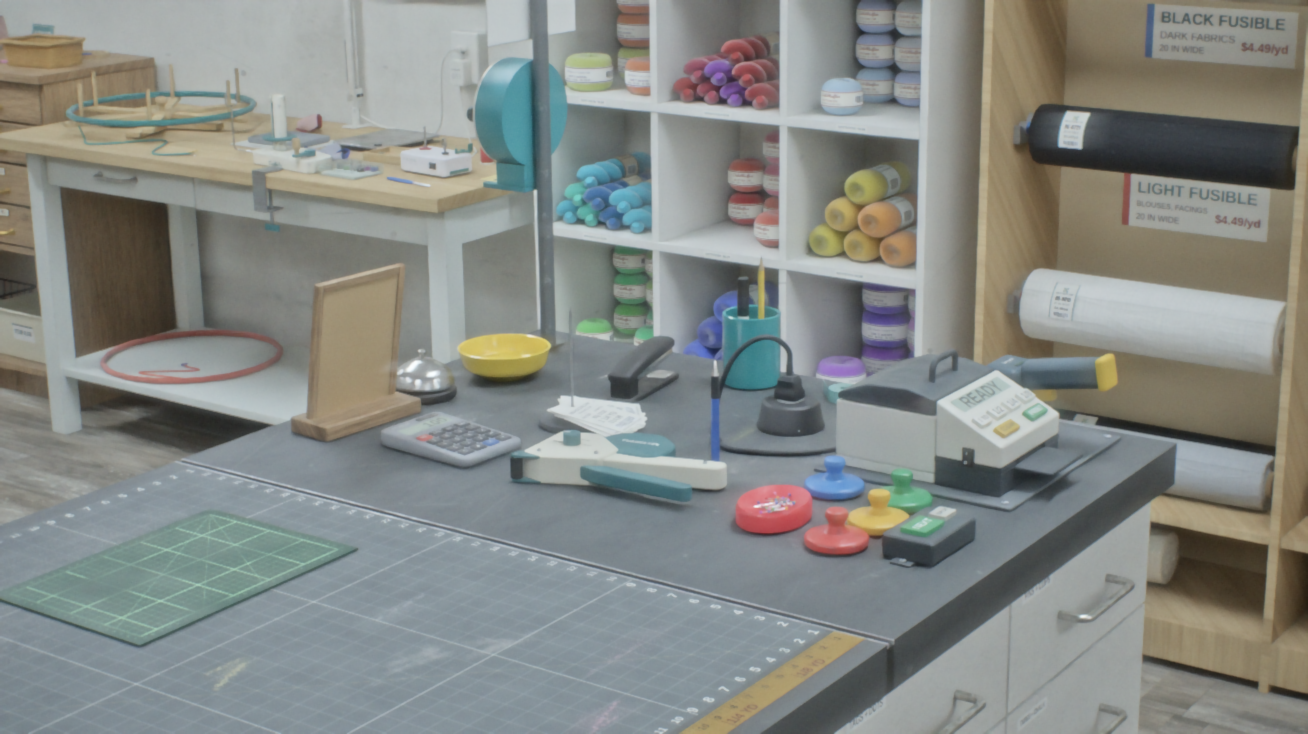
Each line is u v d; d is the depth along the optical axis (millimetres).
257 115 5595
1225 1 4061
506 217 4833
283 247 5737
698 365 2873
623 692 1887
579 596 2101
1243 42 4059
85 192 5703
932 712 2136
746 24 4683
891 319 4532
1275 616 3956
